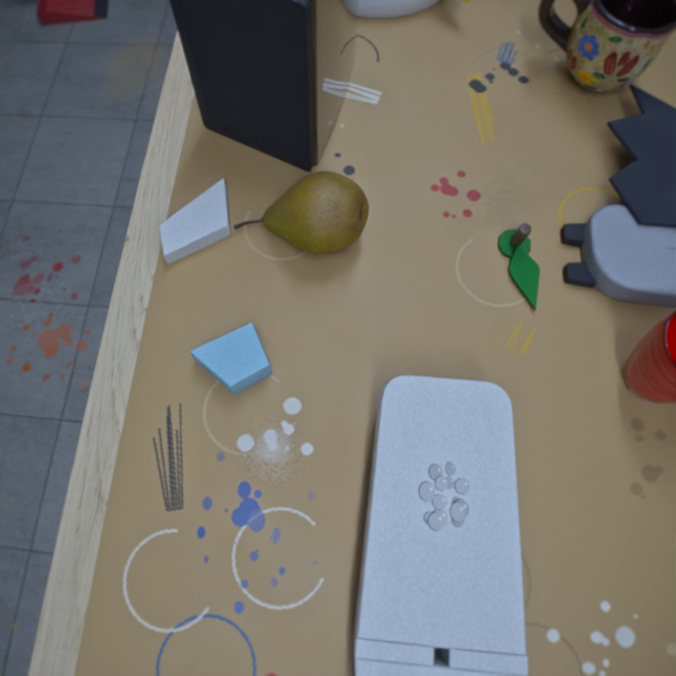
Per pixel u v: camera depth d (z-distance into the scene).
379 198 0.577
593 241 0.521
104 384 0.520
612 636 0.433
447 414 0.428
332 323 0.532
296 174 0.591
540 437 0.489
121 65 1.689
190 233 0.548
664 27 0.518
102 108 1.634
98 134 1.601
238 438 0.498
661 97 0.610
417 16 0.663
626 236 0.519
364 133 0.606
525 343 0.519
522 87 0.621
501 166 0.586
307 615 0.448
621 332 0.519
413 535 0.400
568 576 0.450
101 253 1.467
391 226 0.566
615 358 0.511
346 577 0.456
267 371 0.502
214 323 0.537
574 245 0.548
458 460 0.416
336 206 0.492
